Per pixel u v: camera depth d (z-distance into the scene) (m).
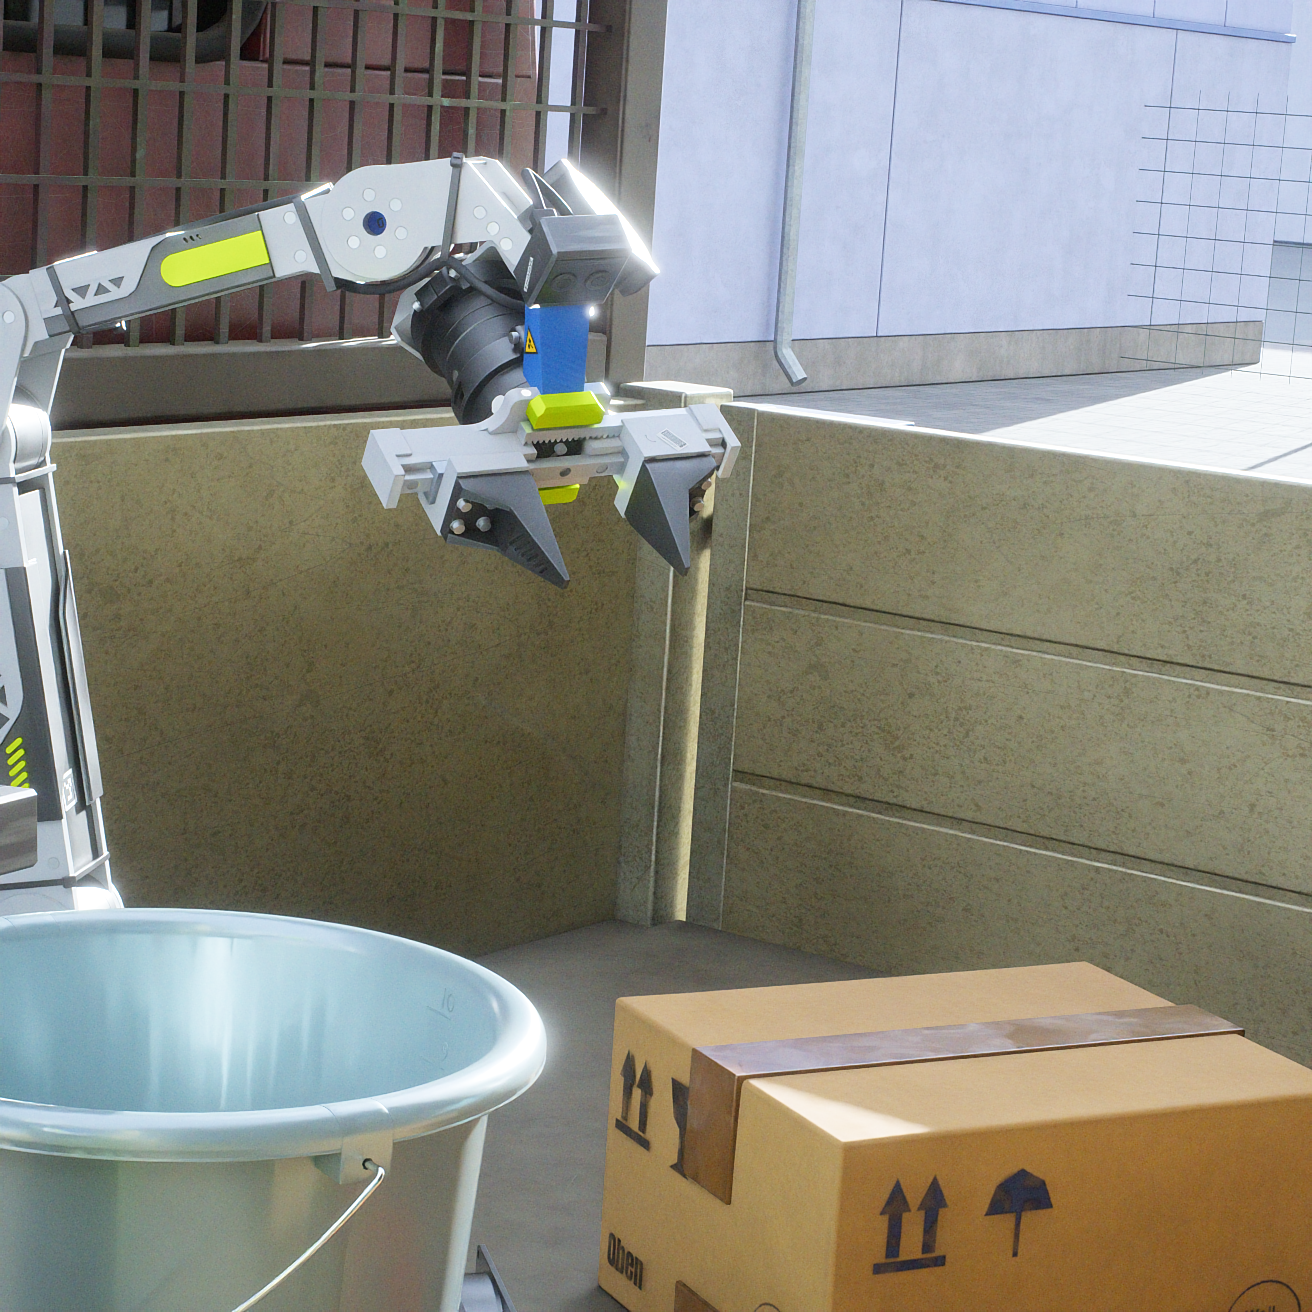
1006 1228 1.494
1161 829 2.181
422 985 1.301
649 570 2.374
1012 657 2.238
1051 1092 1.537
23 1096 1.318
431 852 2.237
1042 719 2.229
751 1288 1.520
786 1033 1.606
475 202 1.534
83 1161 1.095
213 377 2.030
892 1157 1.458
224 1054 1.342
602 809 2.395
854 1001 1.671
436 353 1.565
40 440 1.637
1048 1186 1.501
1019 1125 1.488
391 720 2.180
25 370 1.651
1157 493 2.157
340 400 2.131
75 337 2.050
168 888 2.027
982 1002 1.685
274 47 2.054
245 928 1.339
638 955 2.329
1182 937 2.180
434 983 1.295
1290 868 2.126
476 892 2.286
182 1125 1.078
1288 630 2.109
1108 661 2.196
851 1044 1.587
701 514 2.379
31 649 1.610
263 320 2.085
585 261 1.468
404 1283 1.163
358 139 2.132
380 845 2.191
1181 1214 1.540
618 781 2.406
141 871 2.005
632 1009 1.634
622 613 2.377
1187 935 2.178
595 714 2.369
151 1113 1.082
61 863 1.630
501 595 2.256
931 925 2.302
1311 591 2.096
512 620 2.271
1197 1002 2.179
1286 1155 1.564
